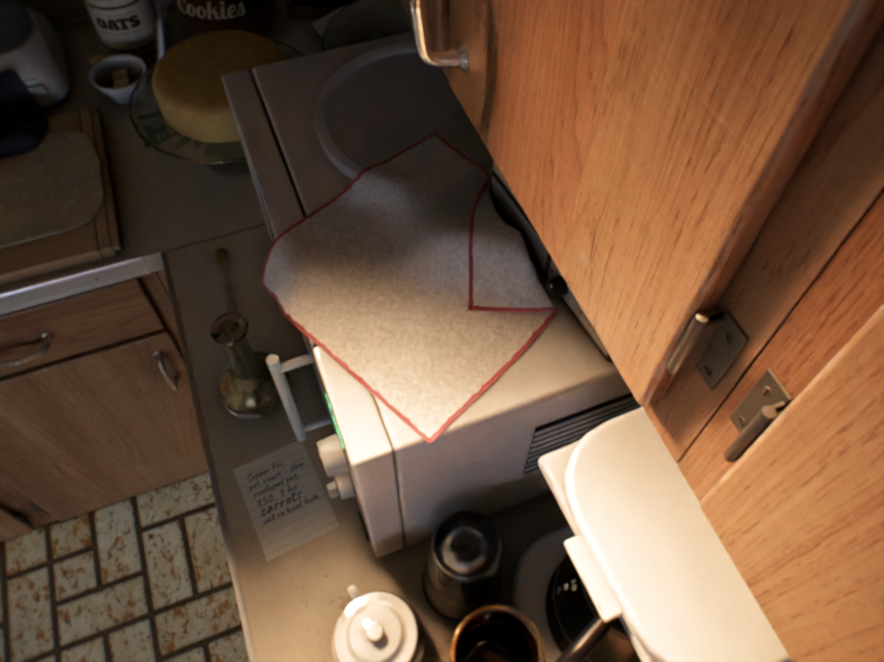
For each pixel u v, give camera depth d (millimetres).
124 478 1602
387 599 734
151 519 1767
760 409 318
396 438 592
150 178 1153
